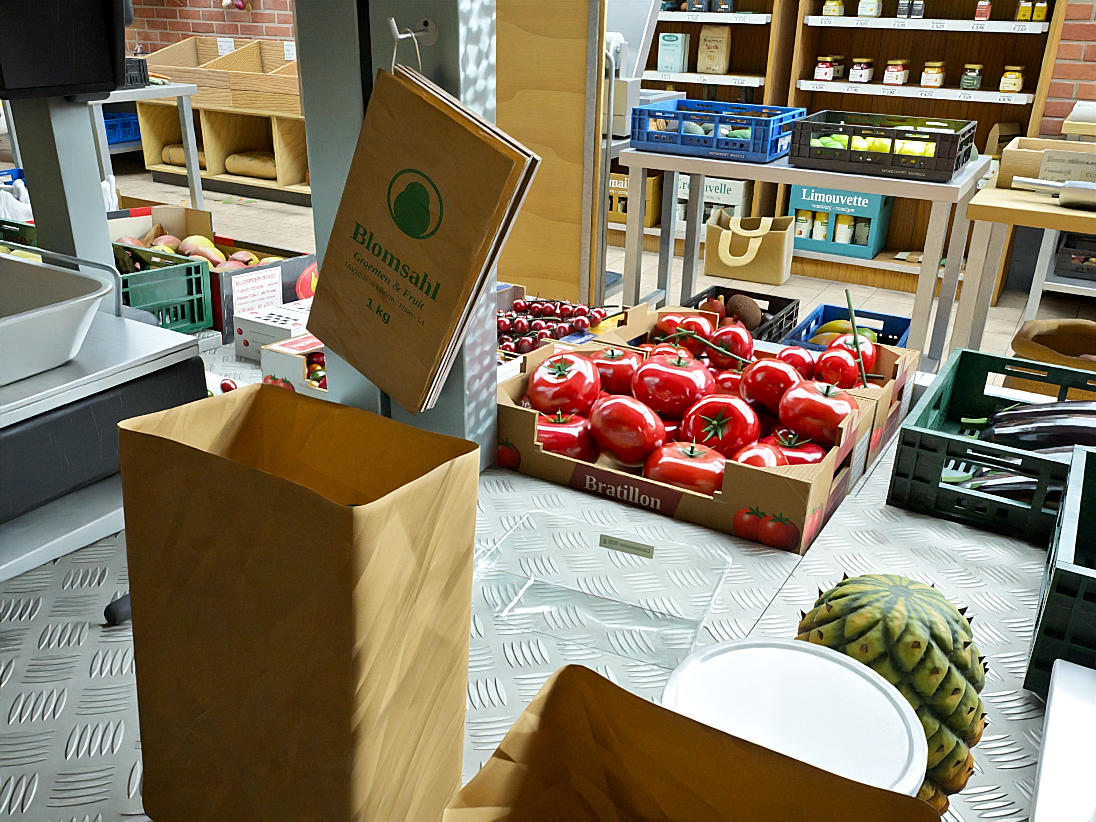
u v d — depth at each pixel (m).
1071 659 0.716
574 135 2.693
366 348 0.974
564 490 1.042
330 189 0.999
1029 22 3.625
